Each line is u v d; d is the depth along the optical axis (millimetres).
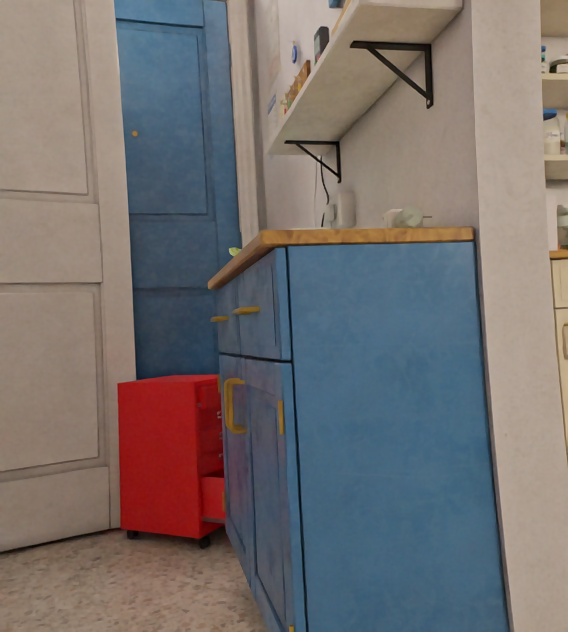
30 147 2091
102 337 2143
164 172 2542
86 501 2089
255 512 1191
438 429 955
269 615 1073
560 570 978
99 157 2170
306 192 1961
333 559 904
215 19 2619
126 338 2168
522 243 994
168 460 1928
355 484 918
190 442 1885
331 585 902
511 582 958
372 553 919
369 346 935
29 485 2024
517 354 982
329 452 911
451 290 972
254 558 1211
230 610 1460
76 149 2148
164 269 2514
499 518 968
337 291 927
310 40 1852
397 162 1272
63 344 2092
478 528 961
